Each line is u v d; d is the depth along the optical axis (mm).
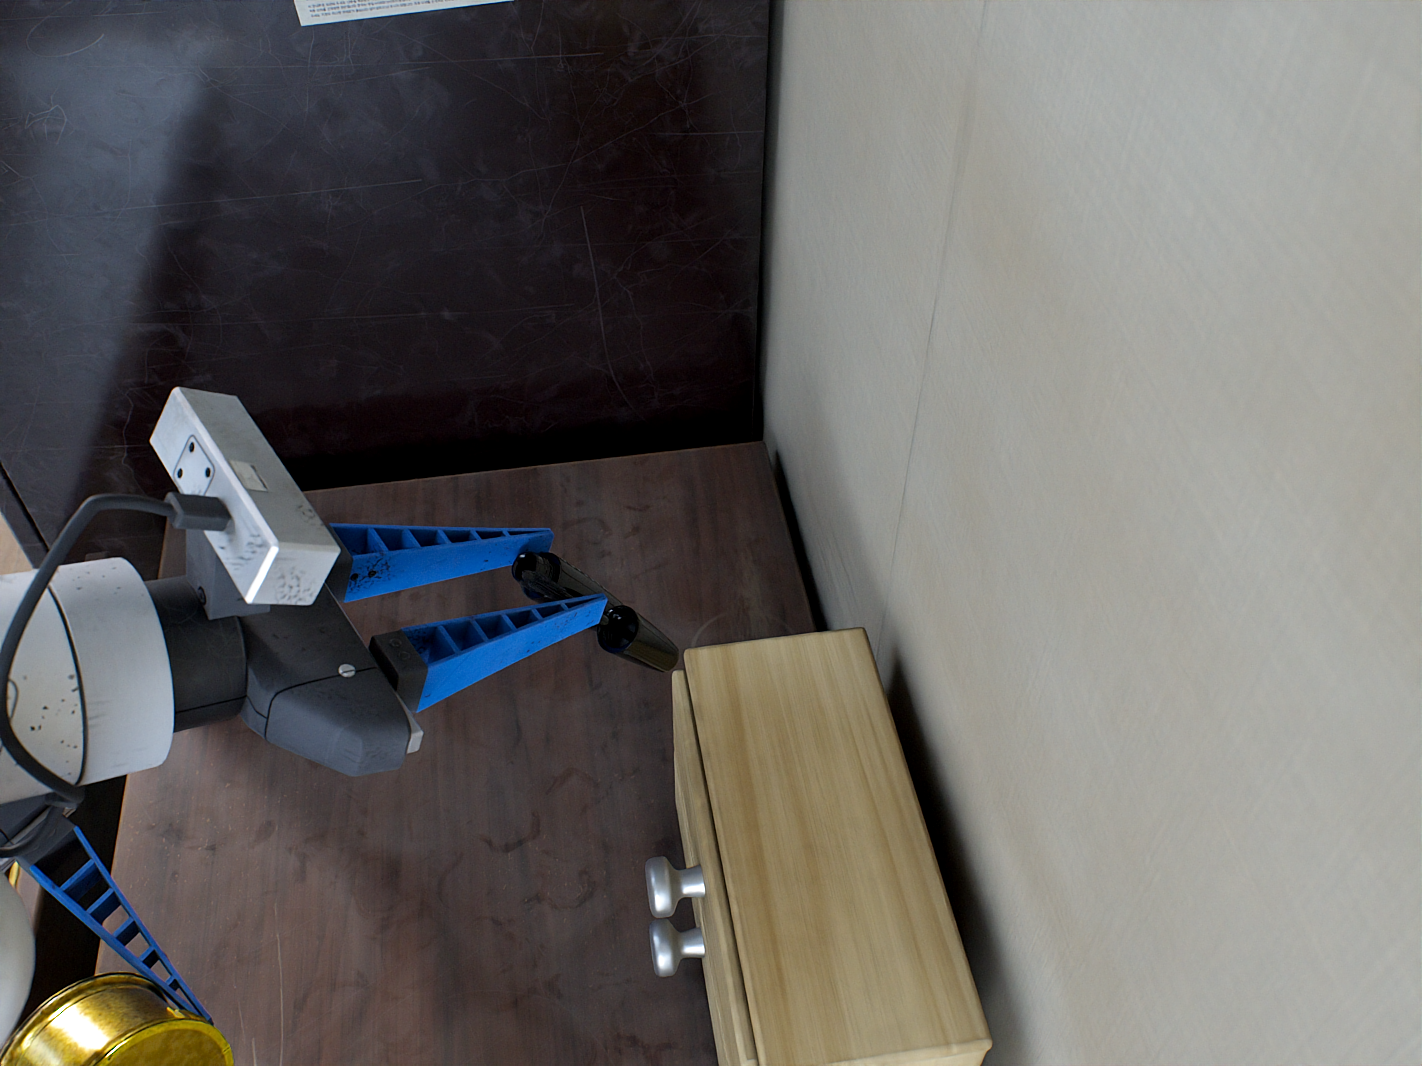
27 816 564
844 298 771
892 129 634
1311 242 307
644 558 967
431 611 934
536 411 1057
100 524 1074
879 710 696
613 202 925
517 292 969
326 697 468
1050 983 552
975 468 568
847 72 705
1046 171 455
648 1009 742
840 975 599
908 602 707
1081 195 429
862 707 697
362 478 1081
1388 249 281
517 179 900
